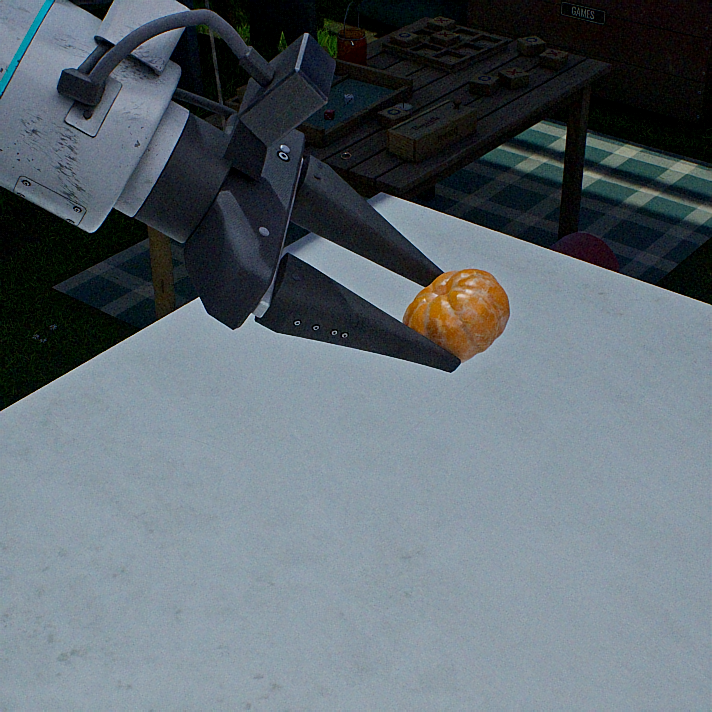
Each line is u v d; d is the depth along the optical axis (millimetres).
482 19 4250
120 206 712
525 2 4128
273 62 699
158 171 695
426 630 1033
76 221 704
